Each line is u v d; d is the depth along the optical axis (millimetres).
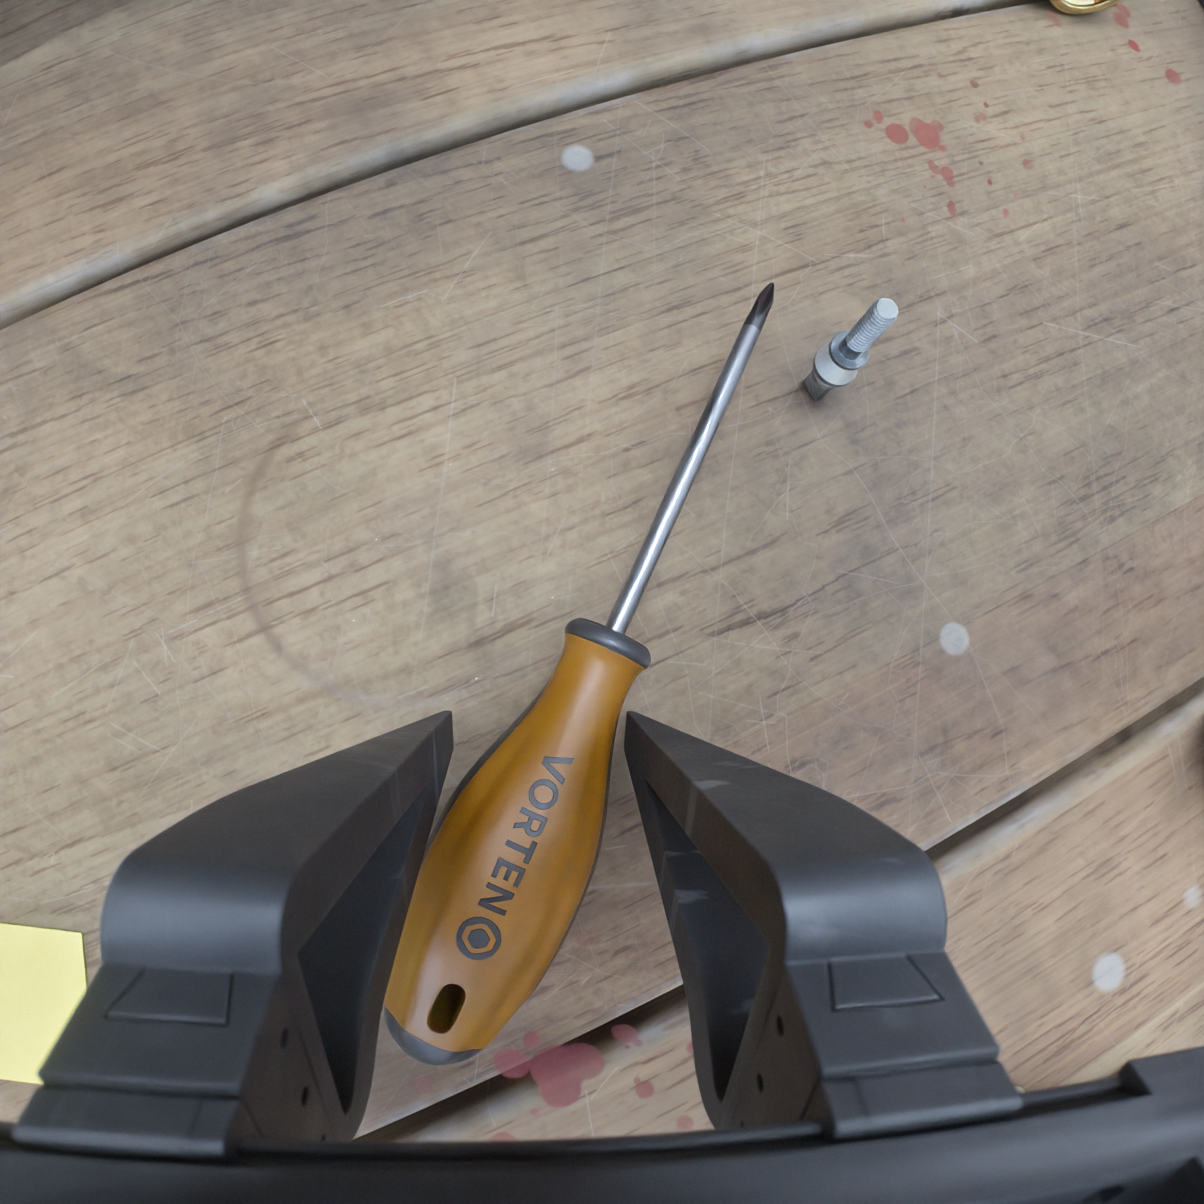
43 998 137
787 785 97
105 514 150
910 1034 62
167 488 152
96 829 143
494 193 167
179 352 155
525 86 172
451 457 159
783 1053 68
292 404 157
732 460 166
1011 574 170
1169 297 186
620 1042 151
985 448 173
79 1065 53
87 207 157
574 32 175
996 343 177
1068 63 192
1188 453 180
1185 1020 163
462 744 153
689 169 174
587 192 170
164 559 150
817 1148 53
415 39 170
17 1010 136
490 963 118
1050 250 183
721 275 171
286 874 67
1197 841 168
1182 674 173
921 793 162
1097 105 192
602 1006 150
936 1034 61
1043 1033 159
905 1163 52
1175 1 202
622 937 152
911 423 172
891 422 171
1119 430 179
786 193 176
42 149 157
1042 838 164
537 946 122
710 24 180
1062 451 176
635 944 152
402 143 168
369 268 162
